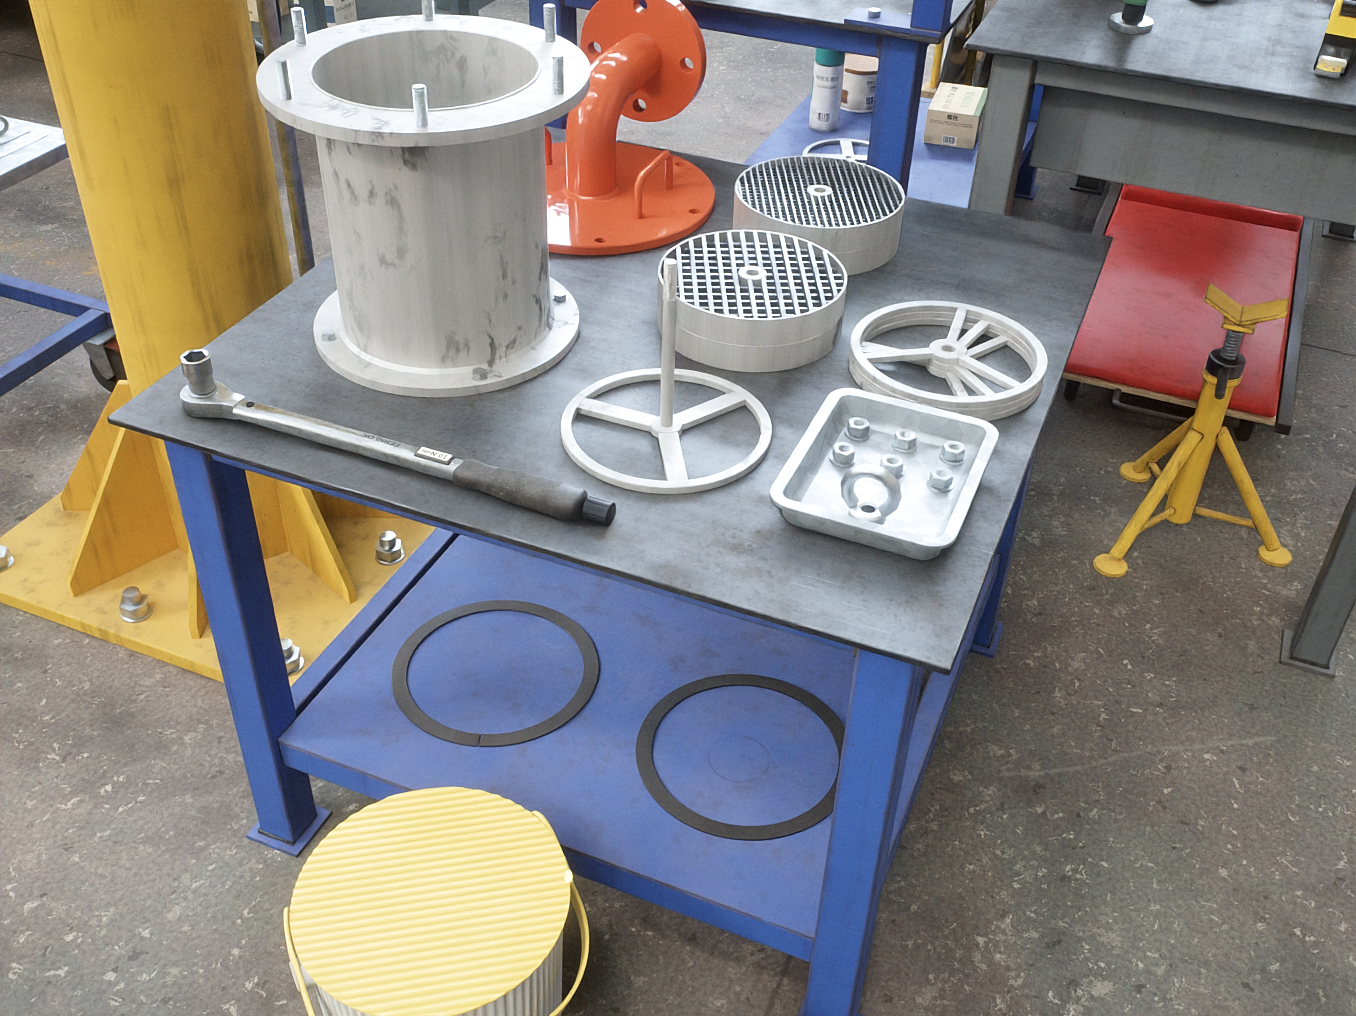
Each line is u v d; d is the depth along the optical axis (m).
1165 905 1.600
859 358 1.327
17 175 2.020
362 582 1.983
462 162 1.191
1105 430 2.392
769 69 3.773
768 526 1.153
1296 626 1.952
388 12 3.403
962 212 1.649
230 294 1.762
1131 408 2.288
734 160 3.275
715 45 3.917
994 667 1.911
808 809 1.472
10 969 1.495
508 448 1.234
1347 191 1.603
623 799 1.476
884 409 1.259
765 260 1.435
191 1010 1.461
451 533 1.837
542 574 1.770
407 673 1.620
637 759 1.518
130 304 1.759
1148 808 1.716
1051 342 1.408
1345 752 1.800
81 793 1.692
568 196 1.628
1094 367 2.342
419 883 1.297
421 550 1.807
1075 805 1.717
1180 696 1.875
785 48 3.912
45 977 1.488
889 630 1.054
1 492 2.171
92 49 1.544
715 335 1.331
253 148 1.704
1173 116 1.633
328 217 1.283
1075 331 1.428
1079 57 1.570
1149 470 2.289
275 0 1.848
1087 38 1.623
